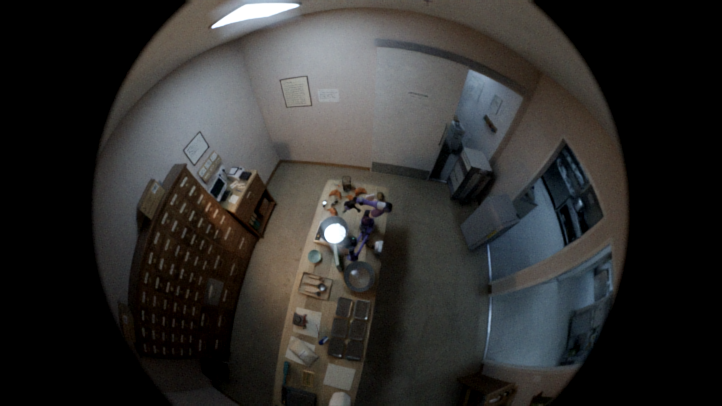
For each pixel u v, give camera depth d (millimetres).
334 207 1699
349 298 1238
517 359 1159
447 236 2447
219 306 1440
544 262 1010
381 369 1505
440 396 1159
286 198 2806
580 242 526
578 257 518
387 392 1302
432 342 1661
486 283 2015
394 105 1912
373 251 1470
